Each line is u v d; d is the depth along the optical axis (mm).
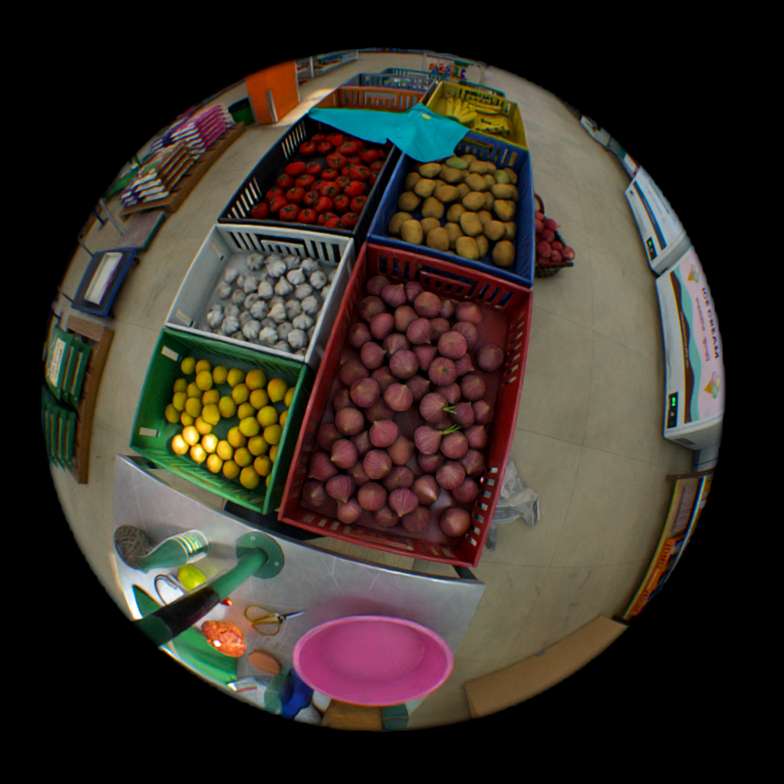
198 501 502
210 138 1499
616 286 1508
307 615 459
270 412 639
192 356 701
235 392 645
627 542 1225
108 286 1290
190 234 1535
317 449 666
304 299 697
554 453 1326
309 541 1099
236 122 1702
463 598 469
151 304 1447
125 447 1295
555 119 1974
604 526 1252
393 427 602
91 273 1331
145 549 425
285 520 512
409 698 353
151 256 1514
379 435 594
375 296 691
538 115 1942
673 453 1318
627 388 1389
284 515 525
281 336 683
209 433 667
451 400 639
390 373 651
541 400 1371
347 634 450
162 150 1212
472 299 707
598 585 1182
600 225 1605
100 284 1302
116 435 1305
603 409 1366
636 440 1336
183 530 482
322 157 830
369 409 642
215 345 570
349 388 670
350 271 690
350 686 395
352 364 655
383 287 695
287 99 1641
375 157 767
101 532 1176
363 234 692
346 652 441
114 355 1390
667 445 1328
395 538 613
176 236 1537
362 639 449
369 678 426
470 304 683
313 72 1932
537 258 1413
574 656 838
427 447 595
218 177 1635
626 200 1717
